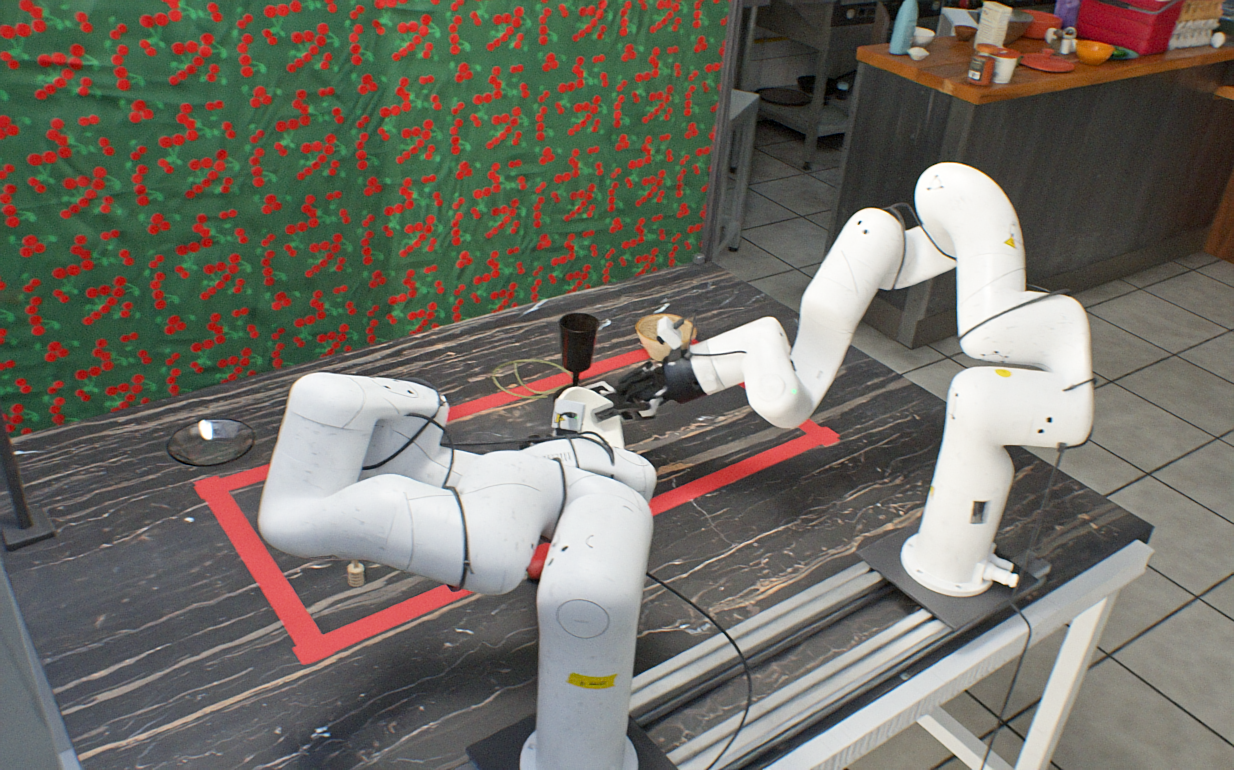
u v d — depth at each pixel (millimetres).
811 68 6104
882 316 4000
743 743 1241
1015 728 2459
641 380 1623
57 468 1628
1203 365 4015
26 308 1607
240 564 1484
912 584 1488
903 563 1521
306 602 1432
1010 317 1379
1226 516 3219
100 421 1737
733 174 5314
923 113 3622
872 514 1691
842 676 1341
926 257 1585
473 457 1212
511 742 1209
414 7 1756
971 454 1379
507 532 1016
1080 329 1376
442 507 1017
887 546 1553
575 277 2234
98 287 1657
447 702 1309
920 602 1461
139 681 1299
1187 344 4150
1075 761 2392
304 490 1052
